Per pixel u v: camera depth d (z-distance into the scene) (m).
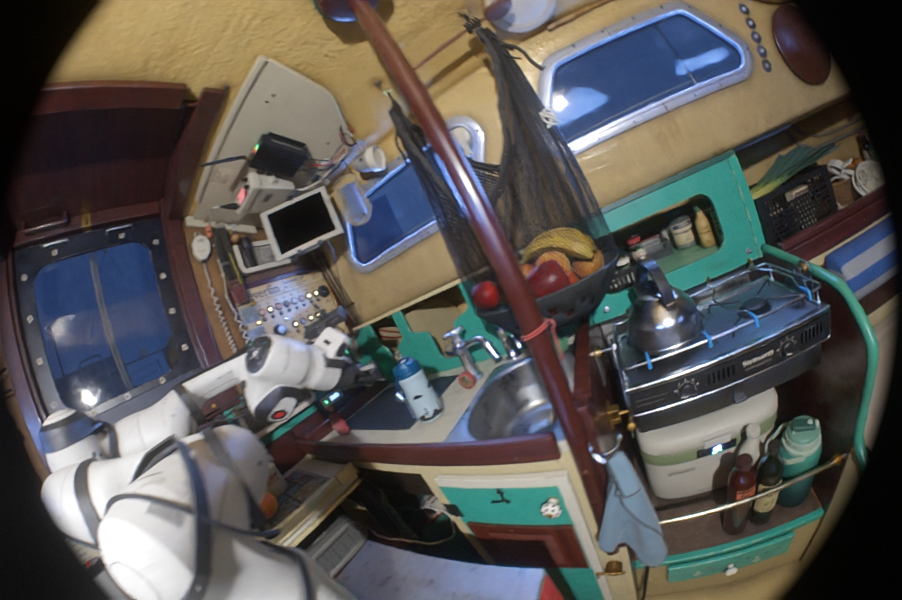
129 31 0.158
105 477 0.115
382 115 0.745
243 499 0.181
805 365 0.260
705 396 0.386
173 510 0.105
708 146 0.499
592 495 0.370
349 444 0.658
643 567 0.424
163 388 0.572
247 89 0.456
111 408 0.411
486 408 0.701
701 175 0.513
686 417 0.412
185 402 0.355
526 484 0.426
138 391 0.501
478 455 0.447
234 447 0.223
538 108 0.461
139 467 0.137
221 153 0.594
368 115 0.727
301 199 0.852
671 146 0.550
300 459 0.815
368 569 0.365
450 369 1.039
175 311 0.678
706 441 0.471
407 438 0.646
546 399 0.764
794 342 0.261
